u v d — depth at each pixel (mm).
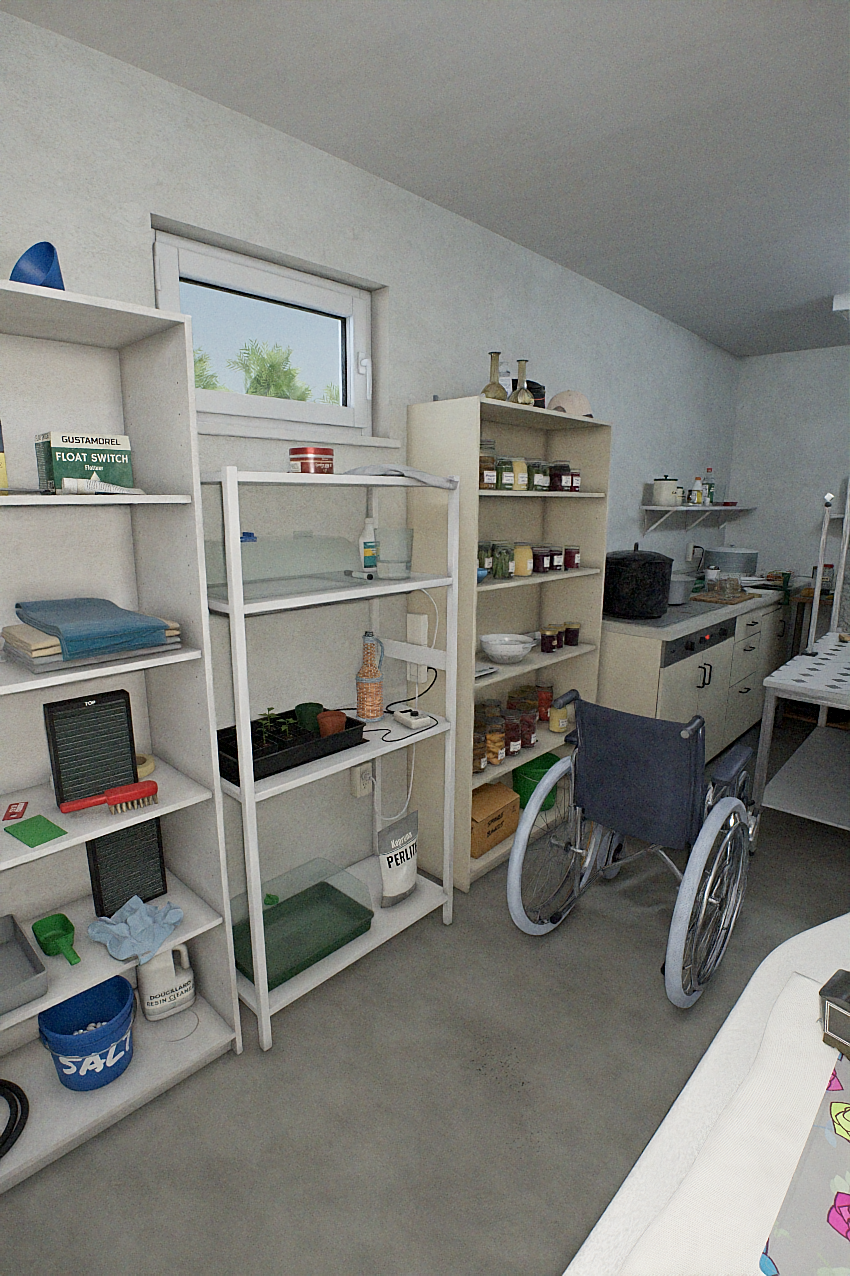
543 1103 1516
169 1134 1424
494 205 2171
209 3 1231
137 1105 1483
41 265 1186
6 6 1208
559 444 2804
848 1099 576
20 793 1465
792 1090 591
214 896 1582
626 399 3327
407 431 2221
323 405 2035
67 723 1370
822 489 4219
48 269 1190
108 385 1496
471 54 1396
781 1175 512
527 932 2017
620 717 1818
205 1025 1651
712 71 1429
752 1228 471
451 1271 1158
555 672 3000
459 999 1851
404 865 2097
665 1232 471
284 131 1712
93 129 1384
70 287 1408
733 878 2020
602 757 1933
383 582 1806
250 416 1860
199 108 1544
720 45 1338
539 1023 1762
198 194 1581
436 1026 1752
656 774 1823
